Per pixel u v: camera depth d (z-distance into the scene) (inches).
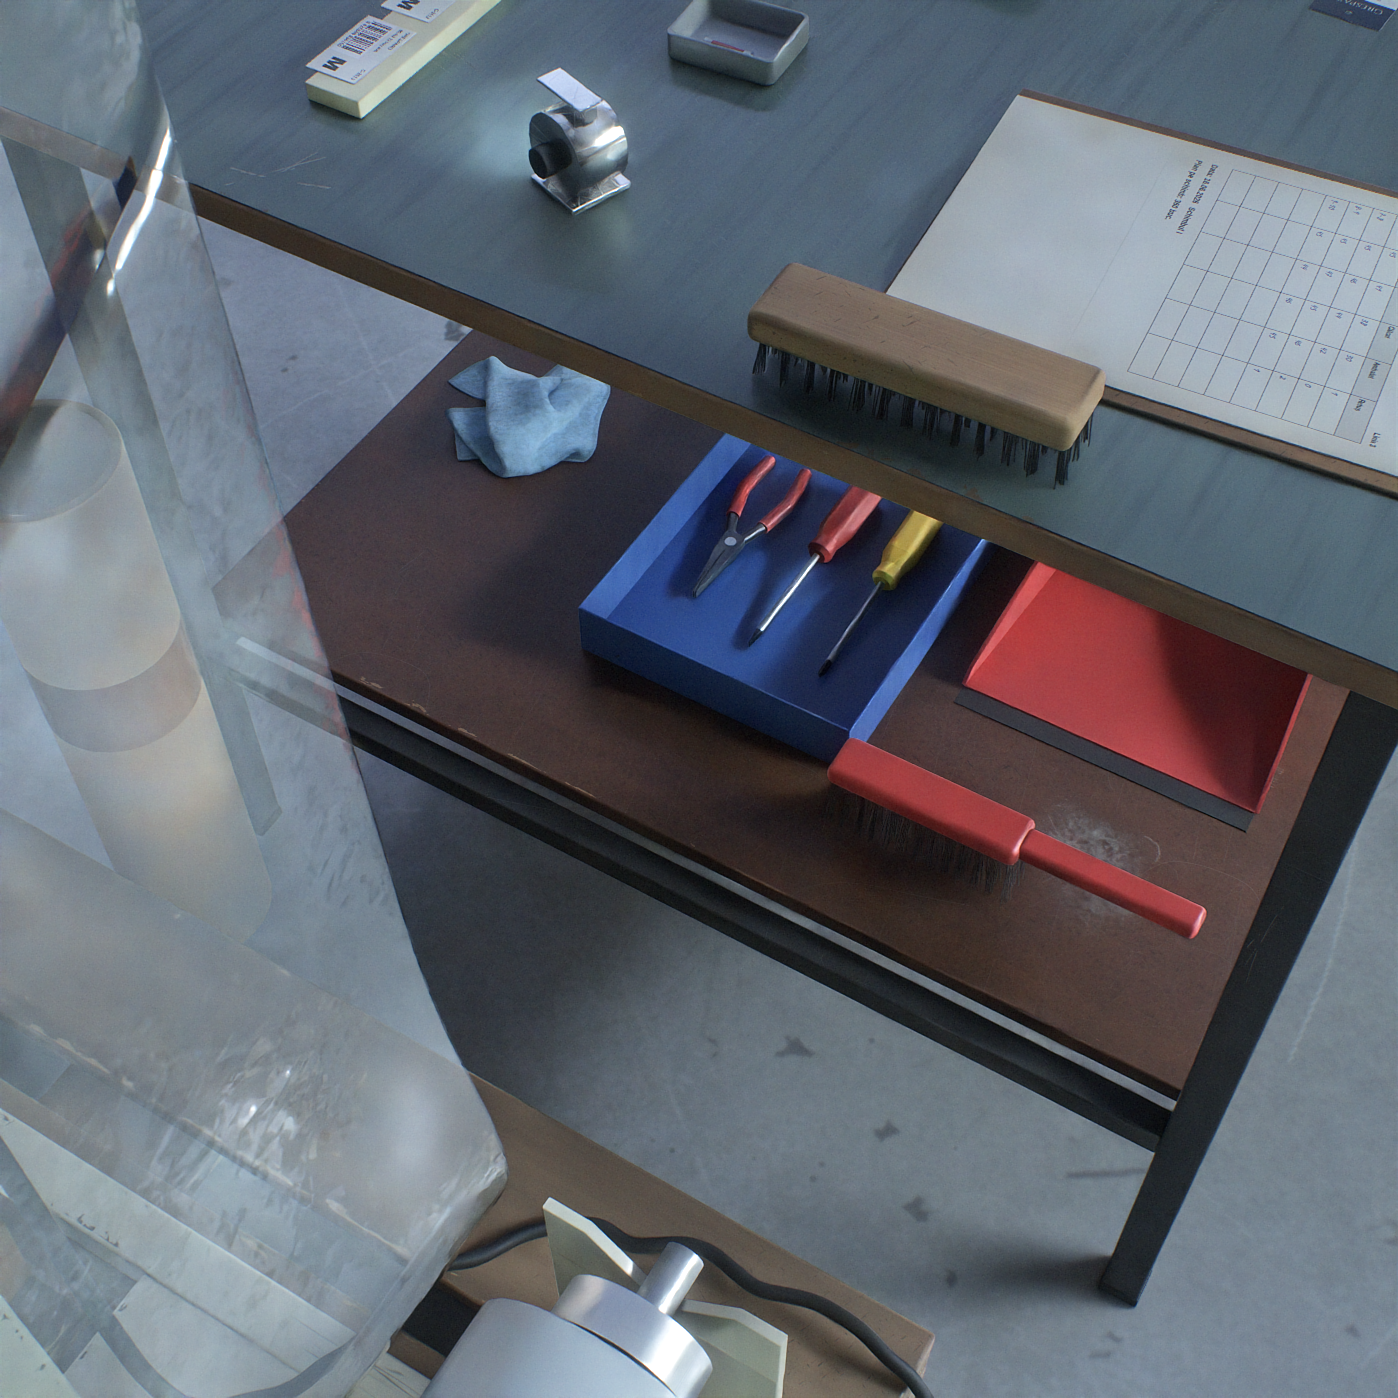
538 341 38.83
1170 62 44.09
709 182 41.38
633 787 56.58
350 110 42.80
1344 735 36.22
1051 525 35.03
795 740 57.15
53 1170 52.77
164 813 59.17
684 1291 43.58
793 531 62.88
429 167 41.76
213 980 58.72
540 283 39.32
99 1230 51.69
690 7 44.33
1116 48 44.45
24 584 50.57
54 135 42.81
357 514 63.55
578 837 56.53
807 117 42.83
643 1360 41.07
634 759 57.22
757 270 39.55
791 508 62.99
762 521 62.43
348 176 41.57
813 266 39.62
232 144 42.30
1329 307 38.51
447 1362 41.21
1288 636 33.53
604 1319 41.48
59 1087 57.45
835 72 43.90
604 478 64.54
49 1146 53.21
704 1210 54.04
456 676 59.24
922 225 40.44
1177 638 59.94
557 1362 39.54
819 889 54.35
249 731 65.18
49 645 52.56
